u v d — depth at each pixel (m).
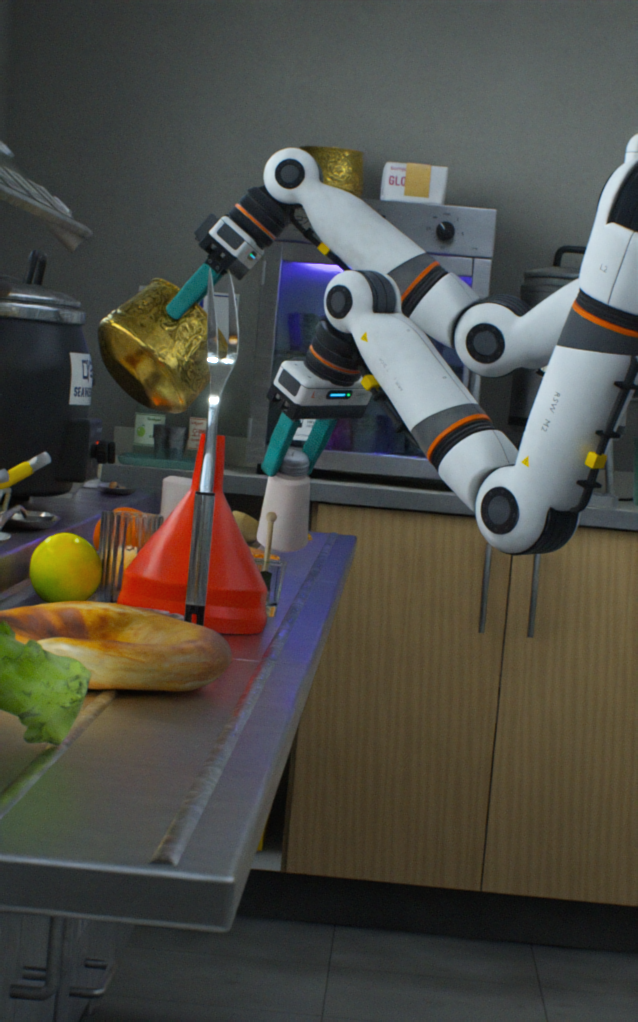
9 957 2.724
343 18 5.788
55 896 1.372
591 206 5.784
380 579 5.315
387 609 5.317
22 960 2.831
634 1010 4.889
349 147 5.801
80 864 1.372
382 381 2.787
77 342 3.587
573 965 5.232
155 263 5.833
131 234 5.832
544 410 2.629
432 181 5.393
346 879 5.422
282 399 2.854
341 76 5.795
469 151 5.790
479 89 5.782
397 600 5.315
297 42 5.795
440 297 3.113
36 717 1.721
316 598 3.143
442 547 5.306
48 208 3.039
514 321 3.087
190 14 5.803
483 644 5.312
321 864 5.348
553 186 5.785
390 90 5.791
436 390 2.744
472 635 5.312
